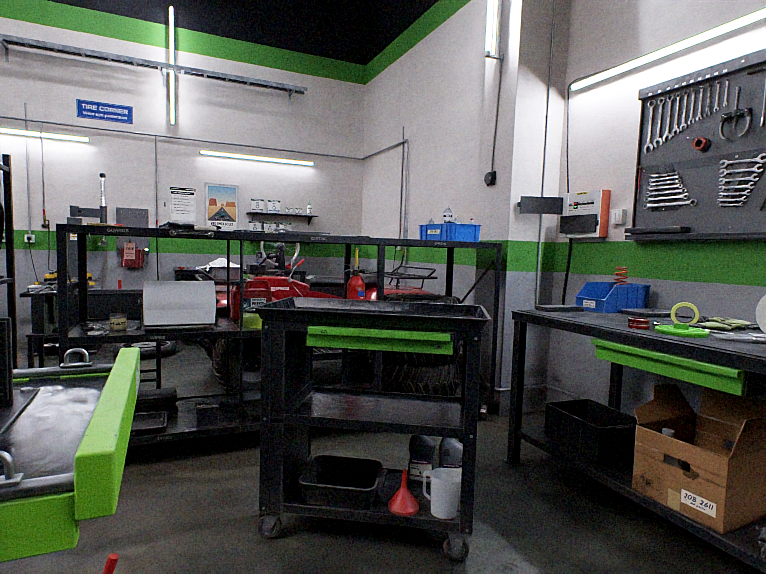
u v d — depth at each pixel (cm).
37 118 533.6
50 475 67.6
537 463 268.3
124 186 572.1
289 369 187.9
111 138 562.7
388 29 609.0
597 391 316.8
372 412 193.1
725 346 172.3
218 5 596.0
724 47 245.7
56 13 532.7
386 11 614.2
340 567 175.7
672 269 270.1
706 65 253.6
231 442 283.6
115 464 63.2
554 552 188.9
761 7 231.1
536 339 350.9
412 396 214.8
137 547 184.2
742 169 235.0
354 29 666.6
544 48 331.3
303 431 210.6
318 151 661.0
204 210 609.0
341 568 175.2
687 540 200.6
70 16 537.9
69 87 542.8
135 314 345.6
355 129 679.4
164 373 429.8
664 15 274.7
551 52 332.1
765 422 171.1
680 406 214.2
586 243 324.4
